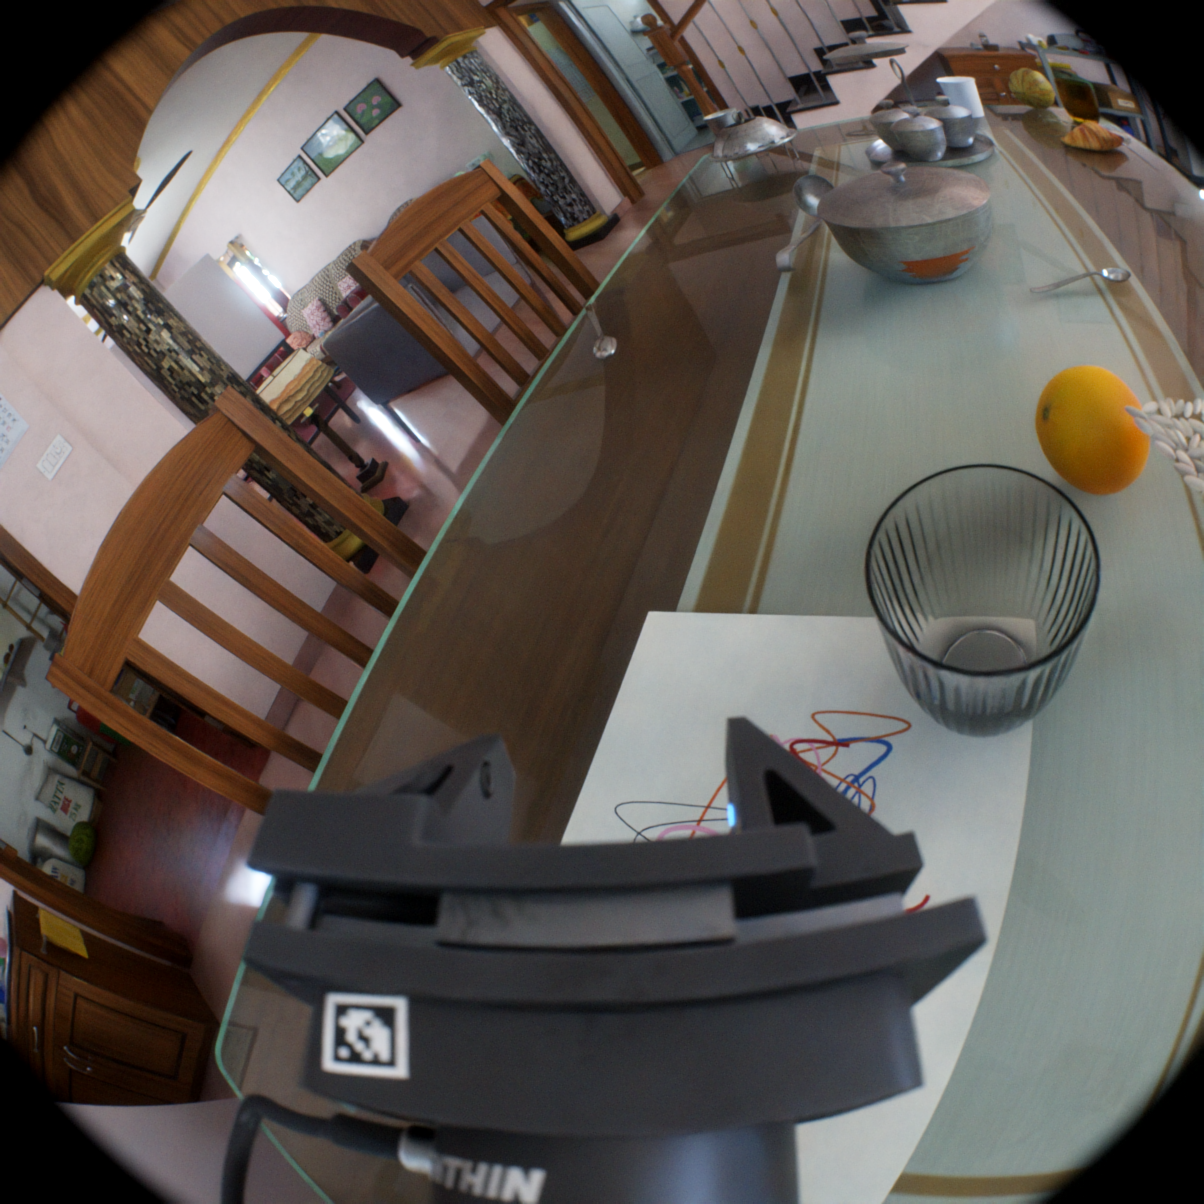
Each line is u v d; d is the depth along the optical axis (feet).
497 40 8.554
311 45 8.789
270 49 7.621
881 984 0.189
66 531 4.274
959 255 1.093
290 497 6.848
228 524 6.100
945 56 4.496
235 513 6.169
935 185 1.055
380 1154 0.206
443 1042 0.190
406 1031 0.193
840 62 1.206
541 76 9.618
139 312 4.635
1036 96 1.591
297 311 17.585
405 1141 0.212
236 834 5.906
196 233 16.177
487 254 3.235
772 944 0.205
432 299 8.550
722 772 0.865
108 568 1.618
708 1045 0.182
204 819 6.542
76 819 9.190
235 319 9.360
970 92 1.767
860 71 5.481
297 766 5.946
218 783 1.877
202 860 6.041
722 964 0.201
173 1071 3.421
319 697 2.295
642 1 13.896
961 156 1.649
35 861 8.518
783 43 7.365
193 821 6.701
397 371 7.821
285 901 0.278
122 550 1.667
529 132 9.621
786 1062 0.170
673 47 6.184
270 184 13.799
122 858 7.708
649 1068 0.177
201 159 11.606
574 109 10.363
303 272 17.415
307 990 0.226
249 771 6.493
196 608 1.921
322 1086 0.165
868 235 1.159
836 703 0.831
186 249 17.067
